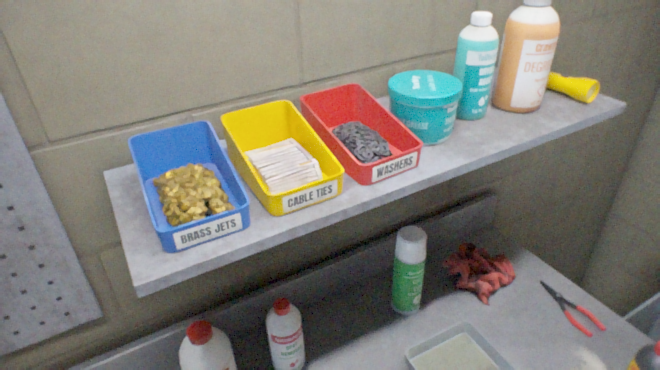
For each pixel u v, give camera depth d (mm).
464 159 702
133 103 675
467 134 770
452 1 885
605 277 1882
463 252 1133
